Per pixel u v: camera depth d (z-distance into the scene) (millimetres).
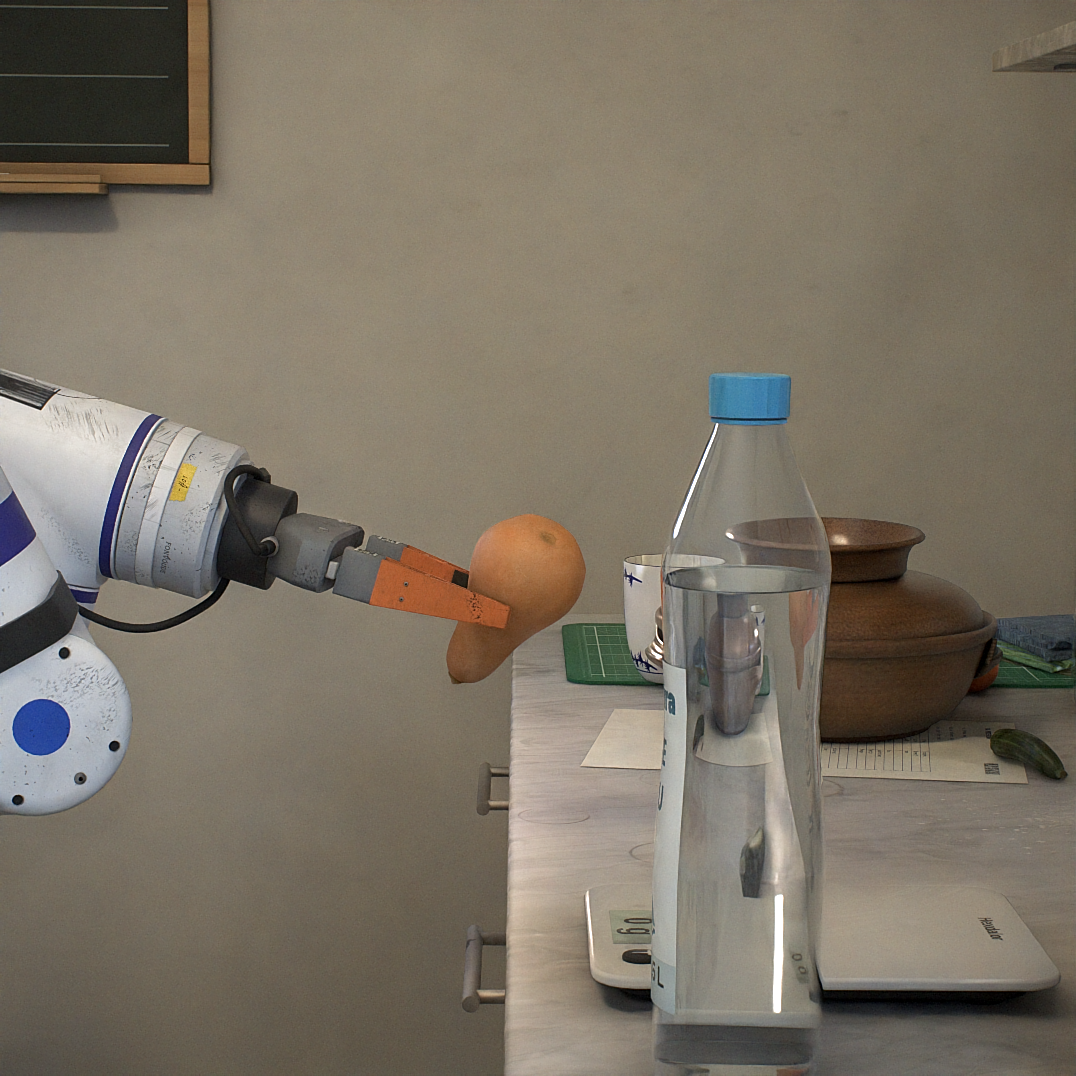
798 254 2504
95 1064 2595
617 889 1320
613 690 1993
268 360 2511
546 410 2520
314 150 2487
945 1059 1109
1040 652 2070
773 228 2501
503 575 1444
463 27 2475
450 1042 2596
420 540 2534
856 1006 1183
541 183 2493
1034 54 2052
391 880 2575
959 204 2499
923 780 1675
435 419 2520
